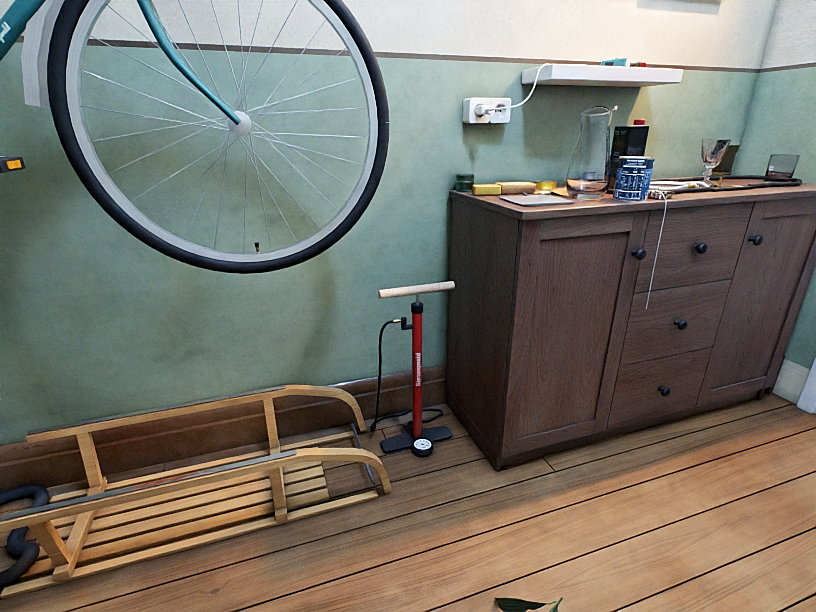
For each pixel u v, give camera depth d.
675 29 1.528
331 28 1.191
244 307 1.386
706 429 1.601
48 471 1.348
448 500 1.306
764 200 1.324
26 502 1.313
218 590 1.056
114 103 1.097
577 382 1.371
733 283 1.432
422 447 1.484
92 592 1.054
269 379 1.502
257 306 1.398
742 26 1.612
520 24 1.351
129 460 1.420
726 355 1.572
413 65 1.292
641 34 1.493
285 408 1.544
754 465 1.428
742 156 1.808
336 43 1.208
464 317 1.490
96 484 1.311
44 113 1.060
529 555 1.135
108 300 1.252
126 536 1.189
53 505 0.992
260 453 1.482
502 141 1.468
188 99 1.143
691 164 1.765
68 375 1.289
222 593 1.049
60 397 1.303
